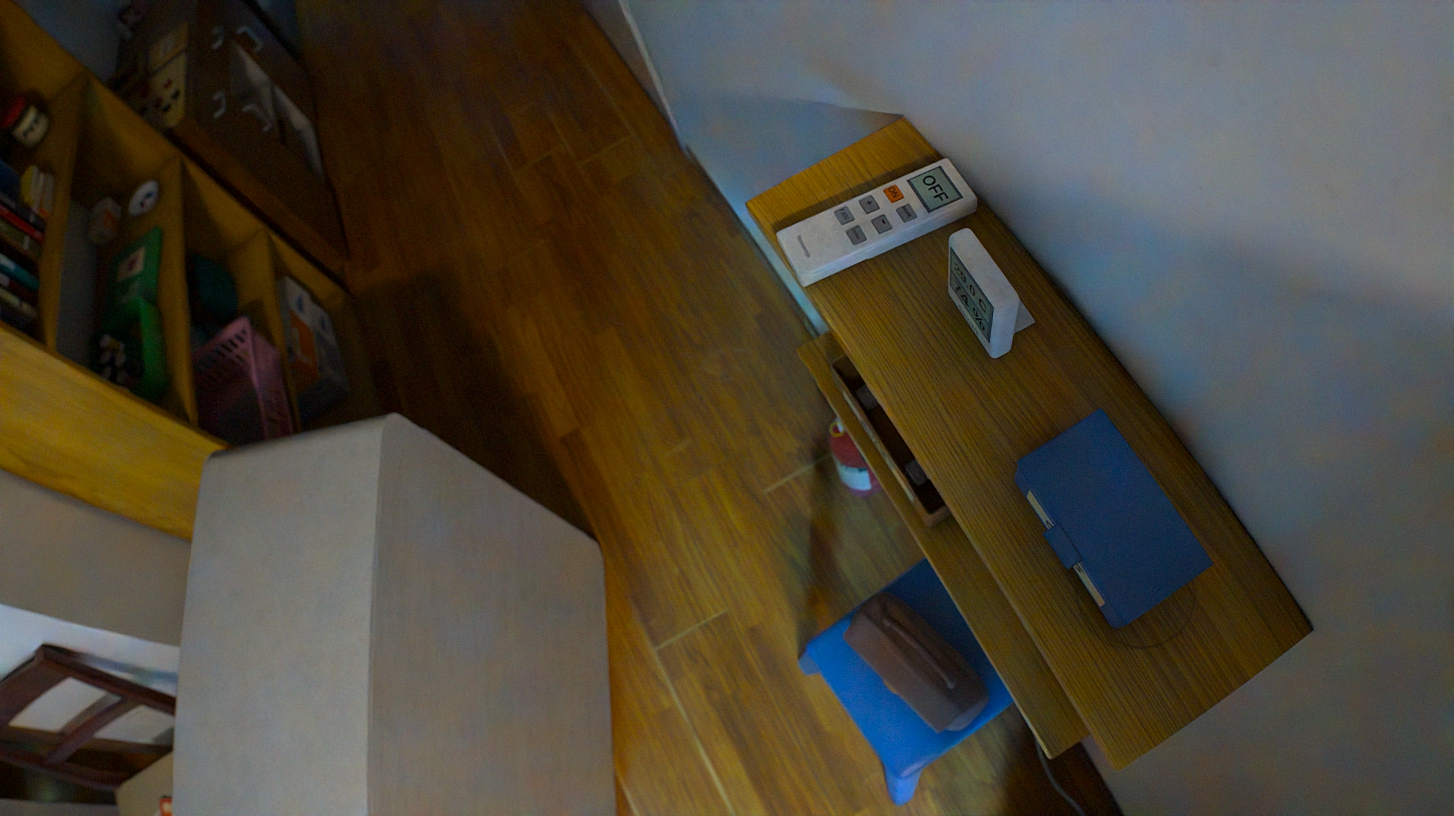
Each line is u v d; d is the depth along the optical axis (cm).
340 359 220.4
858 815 151.2
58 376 104.0
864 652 106.8
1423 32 18.7
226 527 109.2
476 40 280.2
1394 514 31.7
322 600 100.0
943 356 57.3
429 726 104.6
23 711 126.0
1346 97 23.6
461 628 119.0
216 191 183.8
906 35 57.0
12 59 127.7
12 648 109.1
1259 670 43.4
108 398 113.0
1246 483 44.7
